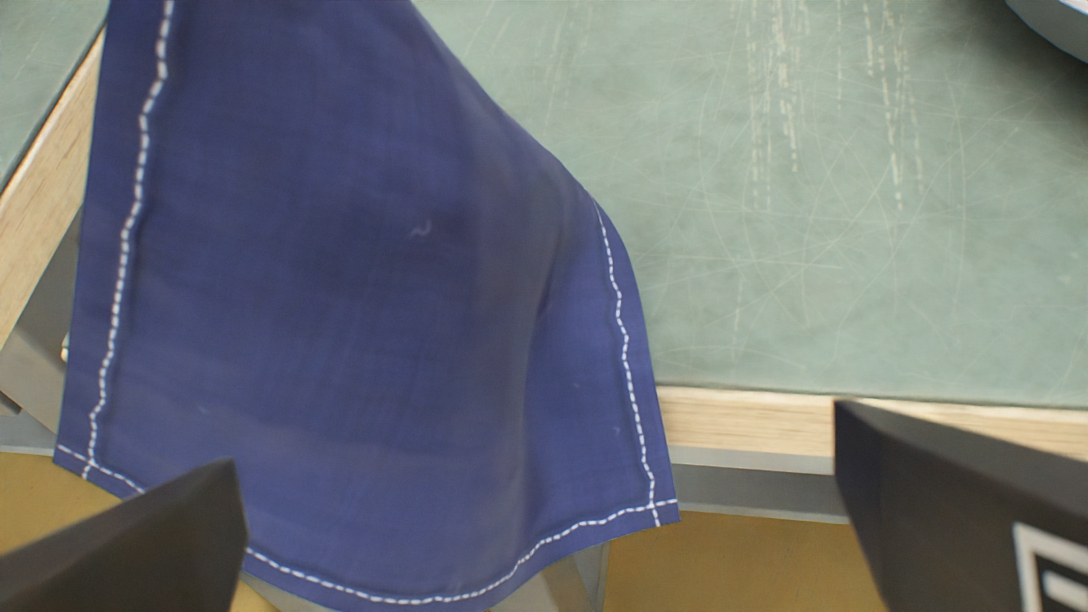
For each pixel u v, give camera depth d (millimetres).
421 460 174
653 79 300
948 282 241
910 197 258
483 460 186
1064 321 230
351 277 148
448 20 332
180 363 155
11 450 1011
